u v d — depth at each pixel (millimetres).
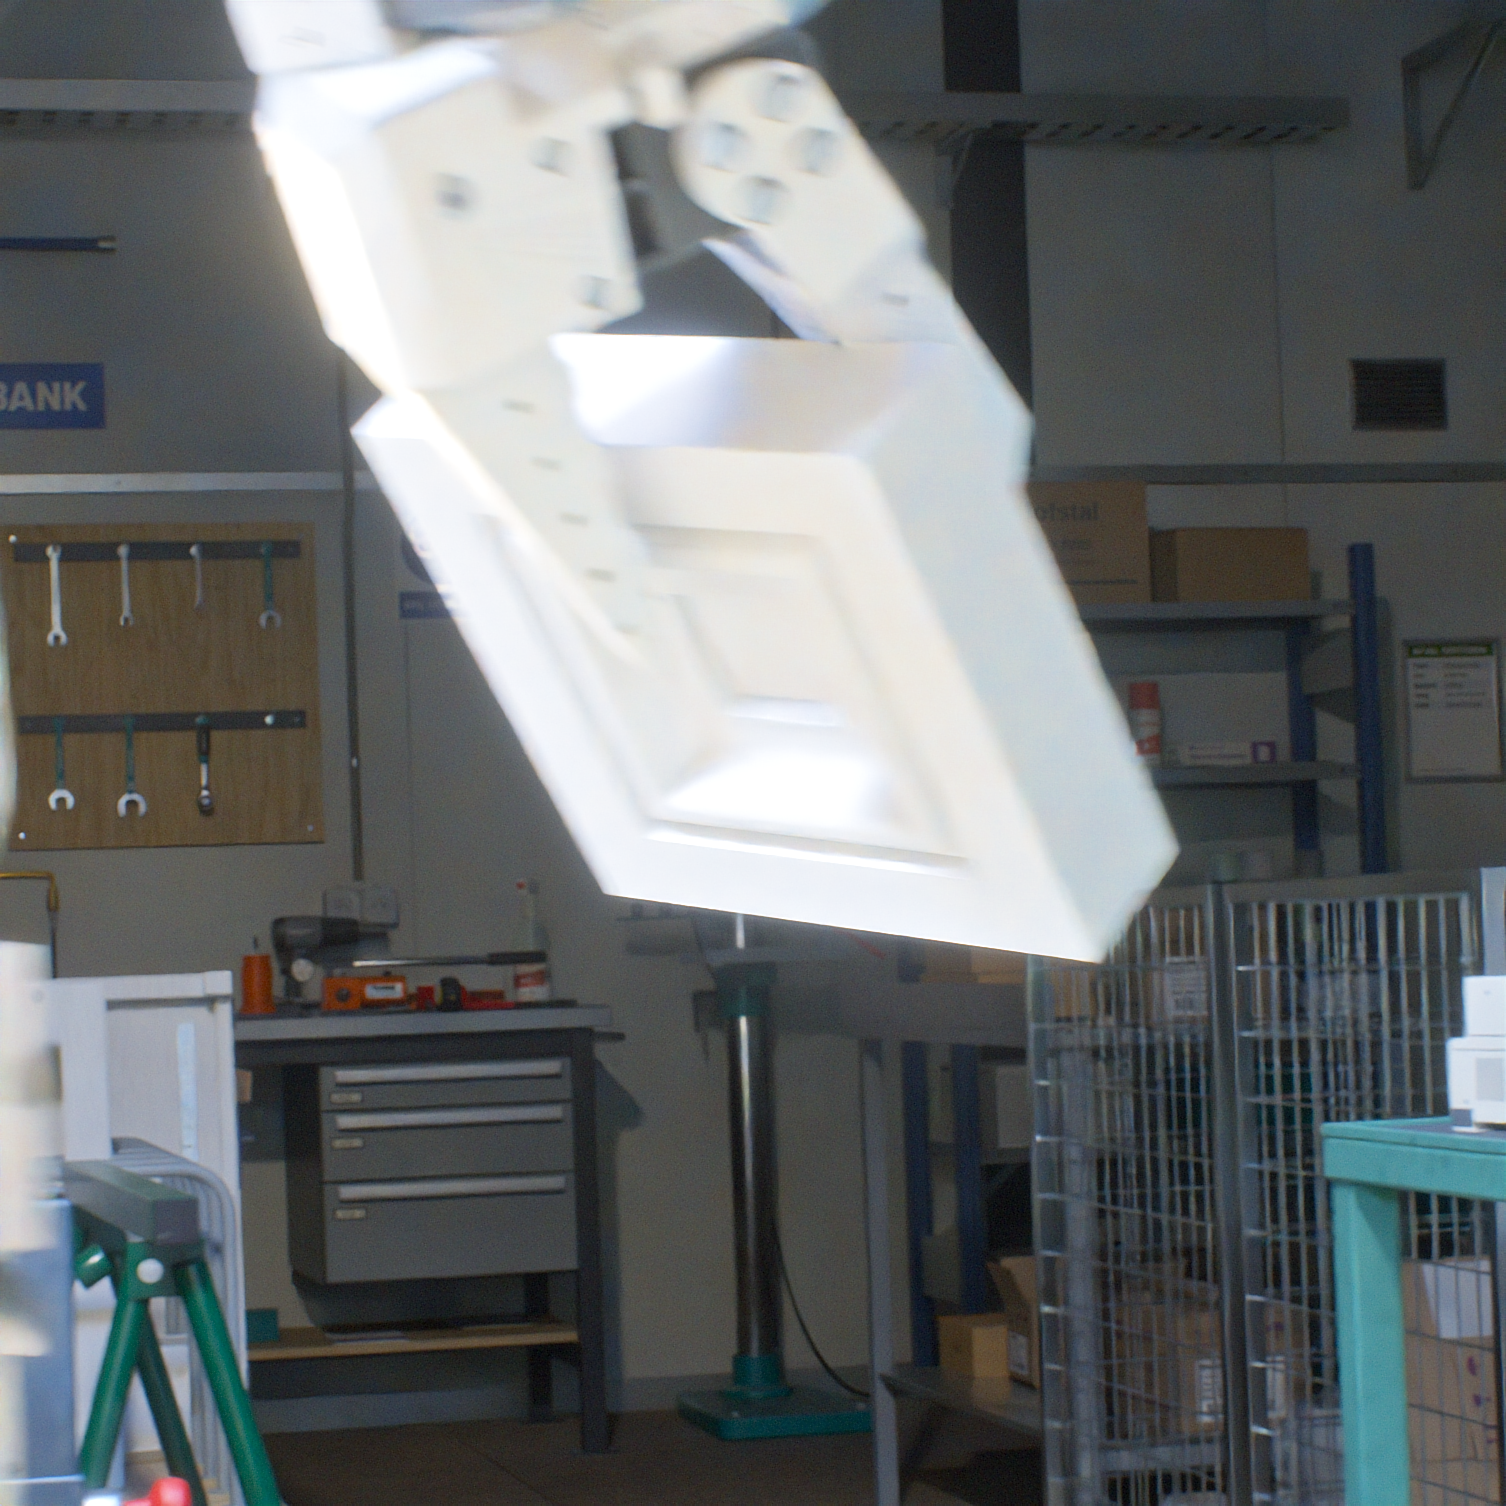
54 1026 4576
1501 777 9293
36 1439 1929
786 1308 8867
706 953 8291
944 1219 8958
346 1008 8113
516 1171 8030
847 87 9017
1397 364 9282
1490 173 9364
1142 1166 7254
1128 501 8701
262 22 542
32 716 8526
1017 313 9082
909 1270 8878
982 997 6322
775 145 546
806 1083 8899
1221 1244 5159
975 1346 6945
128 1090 5134
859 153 552
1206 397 9181
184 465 8644
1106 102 8859
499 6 533
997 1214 8982
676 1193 8822
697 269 8921
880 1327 7104
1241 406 9199
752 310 8945
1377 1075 8700
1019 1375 6823
